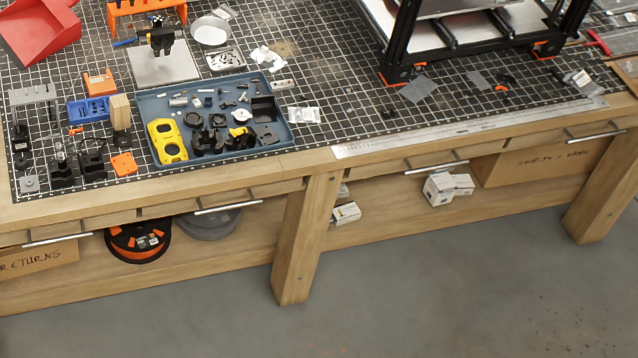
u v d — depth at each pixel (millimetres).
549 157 2312
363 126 1868
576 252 2450
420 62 1889
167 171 1797
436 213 2337
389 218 2315
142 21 2164
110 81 1979
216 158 1803
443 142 1836
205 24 2130
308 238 2110
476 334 2275
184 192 1770
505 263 2433
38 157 1840
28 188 1771
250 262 2320
